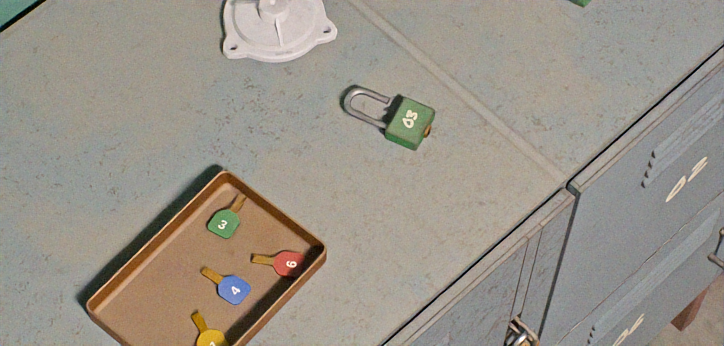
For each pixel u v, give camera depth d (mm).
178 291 1323
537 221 1367
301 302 1324
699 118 1486
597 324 1789
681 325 2408
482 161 1389
